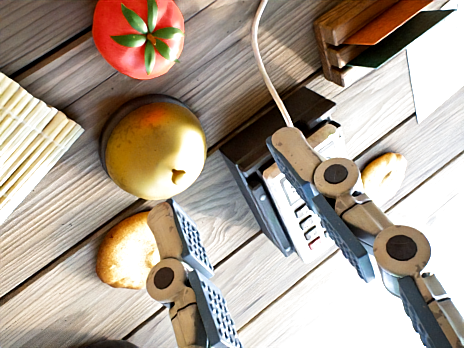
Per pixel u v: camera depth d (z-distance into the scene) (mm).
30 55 265
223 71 343
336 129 360
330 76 392
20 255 335
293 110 374
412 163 568
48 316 380
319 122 362
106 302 408
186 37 311
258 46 348
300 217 391
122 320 433
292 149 150
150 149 293
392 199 591
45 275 356
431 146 570
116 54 253
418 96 493
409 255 114
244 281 511
